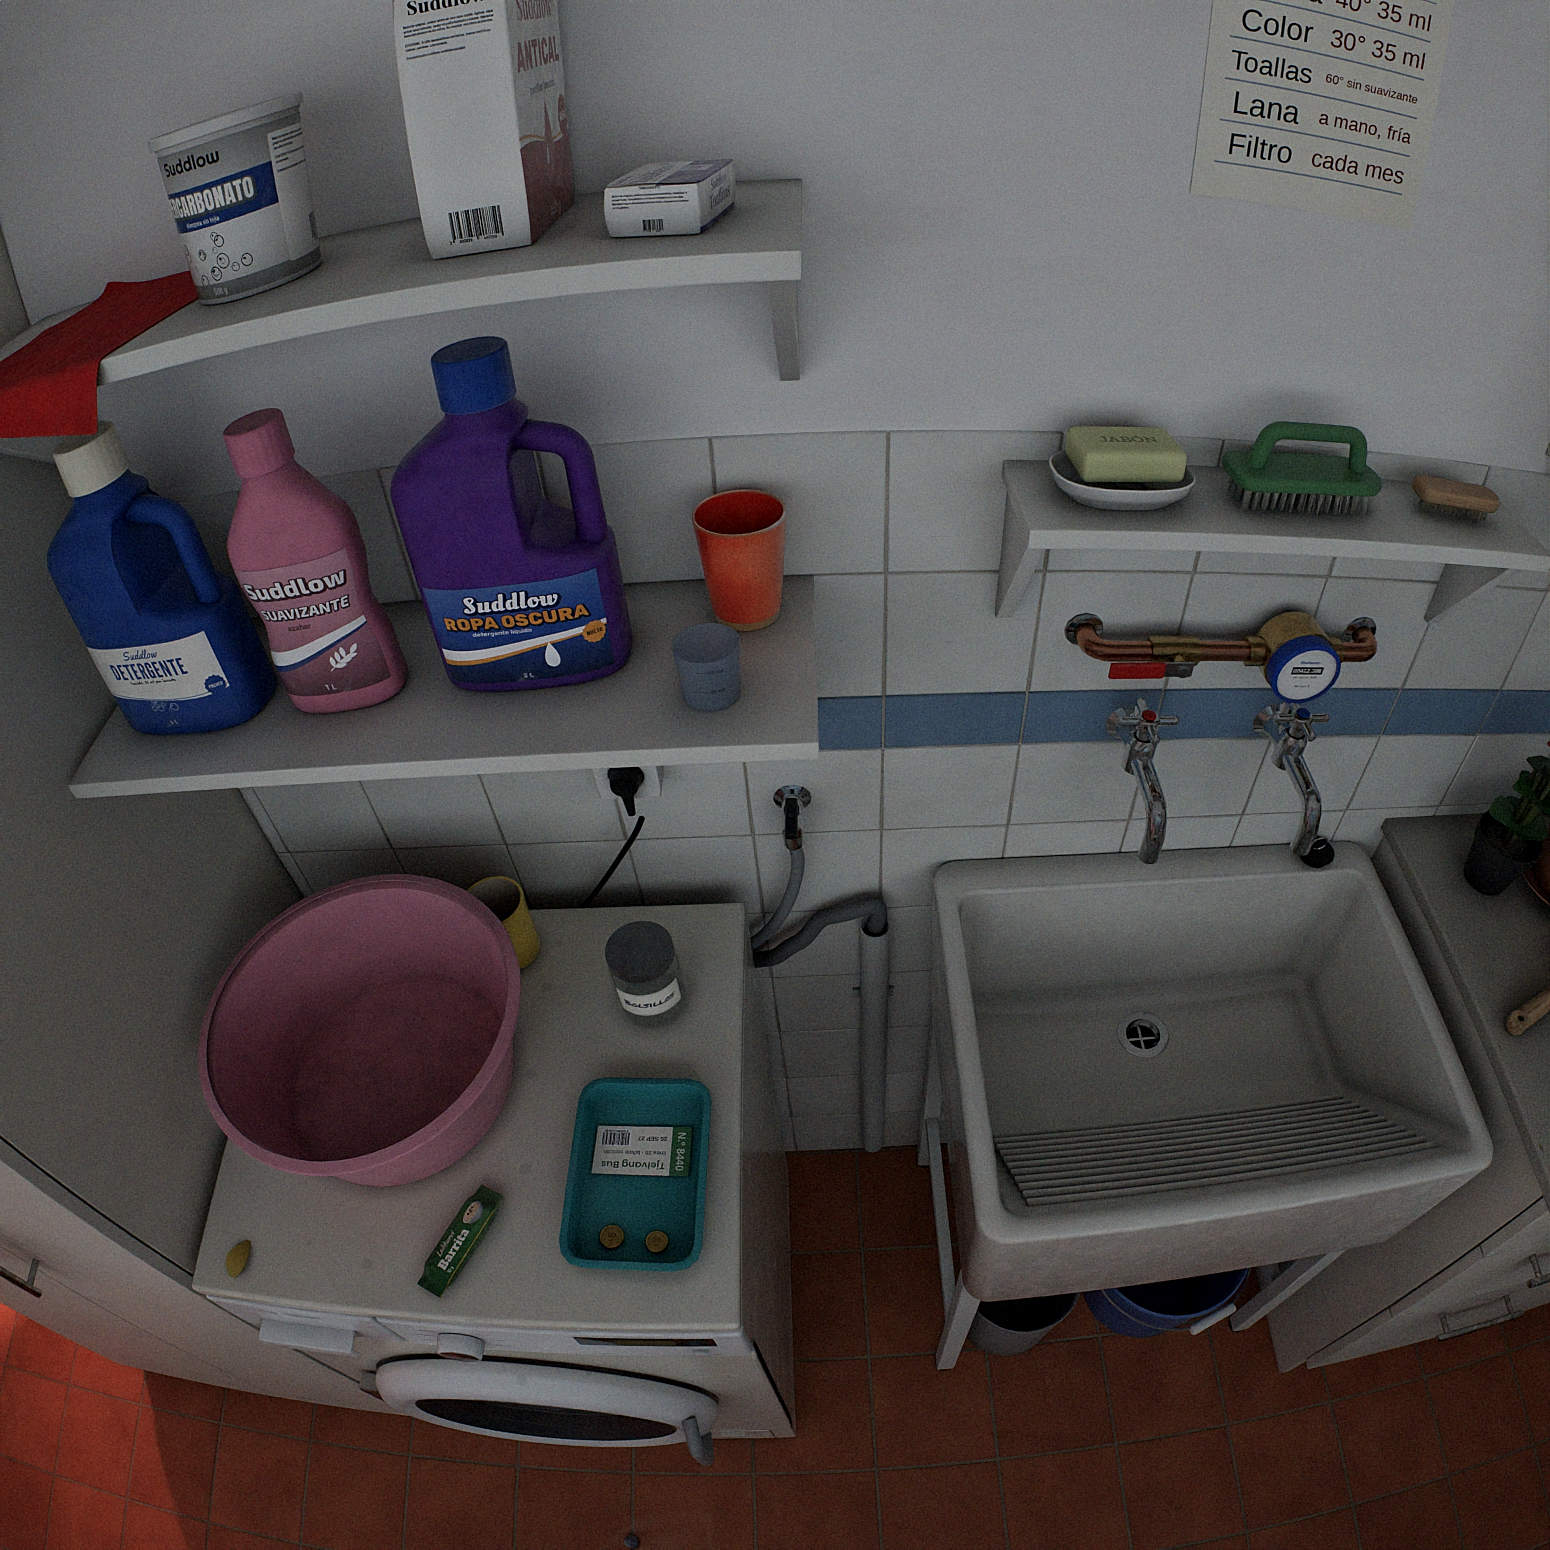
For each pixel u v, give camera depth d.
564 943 1.139
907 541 0.892
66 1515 1.141
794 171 0.643
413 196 0.618
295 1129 0.940
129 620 0.660
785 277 0.493
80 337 0.511
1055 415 0.810
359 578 0.707
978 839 1.203
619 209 0.502
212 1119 0.936
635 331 0.728
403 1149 0.803
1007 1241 0.893
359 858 1.154
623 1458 1.416
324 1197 0.896
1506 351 0.754
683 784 1.101
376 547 0.842
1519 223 0.658
